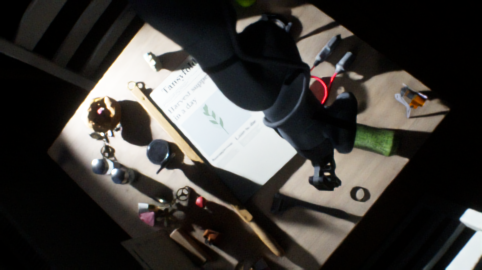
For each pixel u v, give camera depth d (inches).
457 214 35.18
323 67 36.44
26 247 42.71
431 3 63.87
